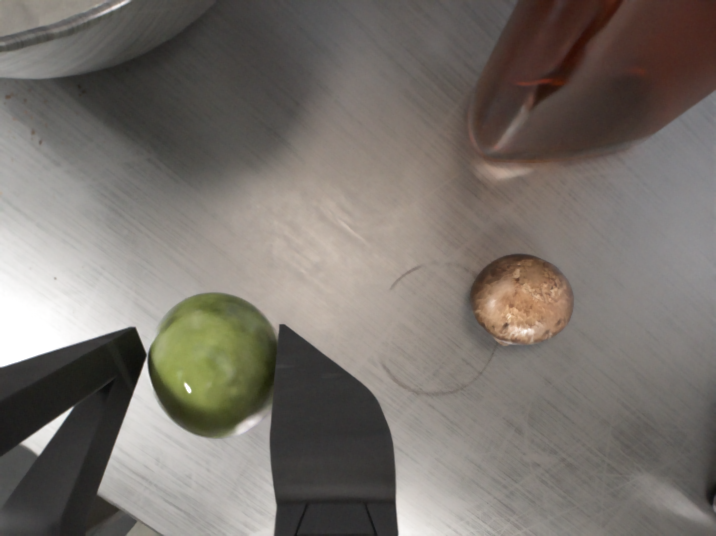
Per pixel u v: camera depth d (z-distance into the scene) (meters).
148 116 0.229
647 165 0.236
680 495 0.281
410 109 0.229
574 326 0.256
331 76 0.226
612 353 0.260
